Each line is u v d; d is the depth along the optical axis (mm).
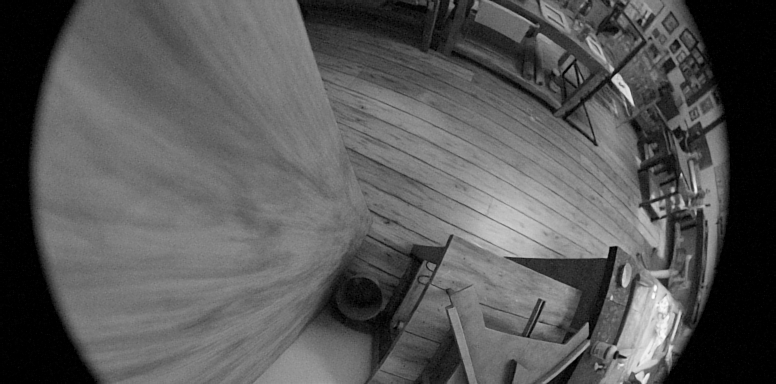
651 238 1119
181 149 66
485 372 321
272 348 336
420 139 1492
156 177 56
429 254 795
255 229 152
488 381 310
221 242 114
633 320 273
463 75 1690
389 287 1199
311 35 1879
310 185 222
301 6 1784
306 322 638
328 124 198
